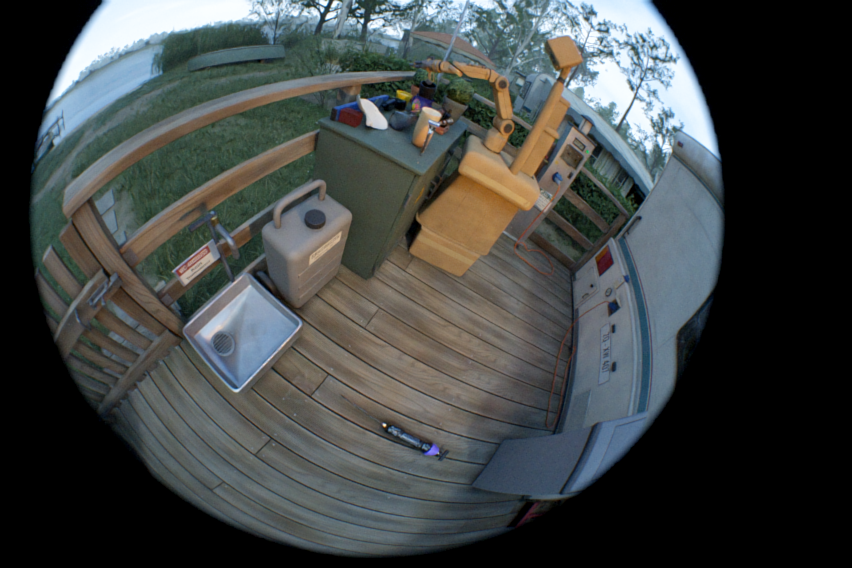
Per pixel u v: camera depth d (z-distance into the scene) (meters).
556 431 0.604
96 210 0.227
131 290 0.360
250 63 6.221
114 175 0.238
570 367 1.006
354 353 0.955
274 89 0.586
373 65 3.476
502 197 1.030
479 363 1.031
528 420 0.726
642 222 0.954
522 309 1.347
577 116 2.762
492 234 1.233
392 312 1.162
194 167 2.126
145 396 0.354
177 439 0.290
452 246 1.315
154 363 0.492
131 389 0.300
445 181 1.364
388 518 0.255
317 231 0.803
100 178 0.200
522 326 1.243
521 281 1.538
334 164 0.942
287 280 0.824
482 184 1.036
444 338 1.108
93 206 0.211
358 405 0.769
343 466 0.513
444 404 0.827
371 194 0.925
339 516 0.244
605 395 0.474
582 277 1.534
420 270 1.405
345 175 0.943
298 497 0.306
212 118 0.438
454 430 0.714
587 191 2.675
